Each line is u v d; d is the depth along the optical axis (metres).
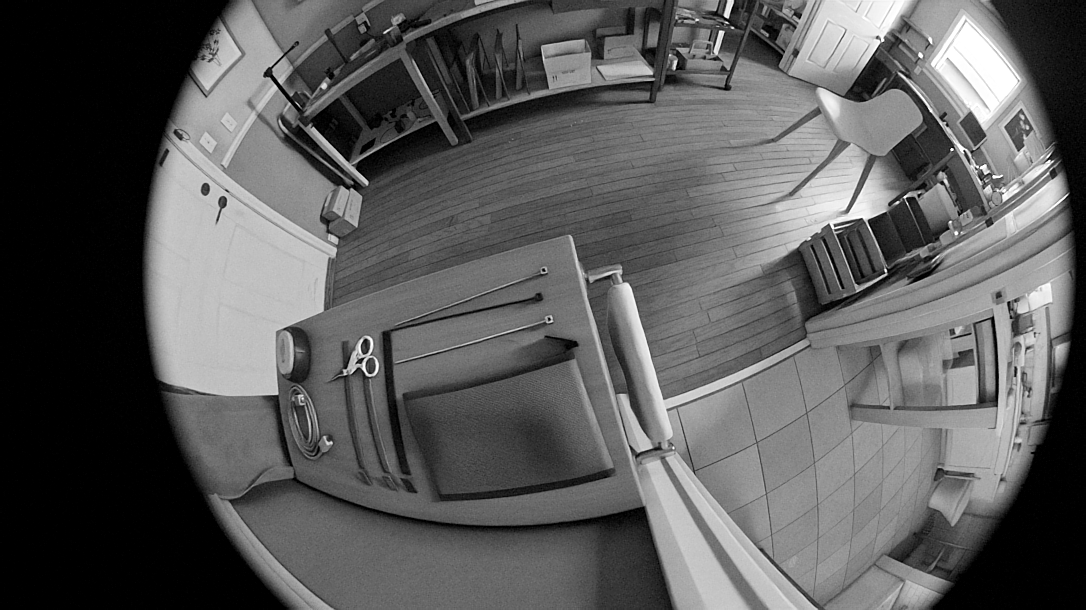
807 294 1.094
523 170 1.294
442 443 0.188
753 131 1.441
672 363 1.003
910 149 1.328
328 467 0.159
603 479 0.195
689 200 1.242
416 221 1.203
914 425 0.467
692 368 0.995
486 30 1.098
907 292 0.483
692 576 0.082
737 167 1.326
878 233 1.099
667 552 0.113
